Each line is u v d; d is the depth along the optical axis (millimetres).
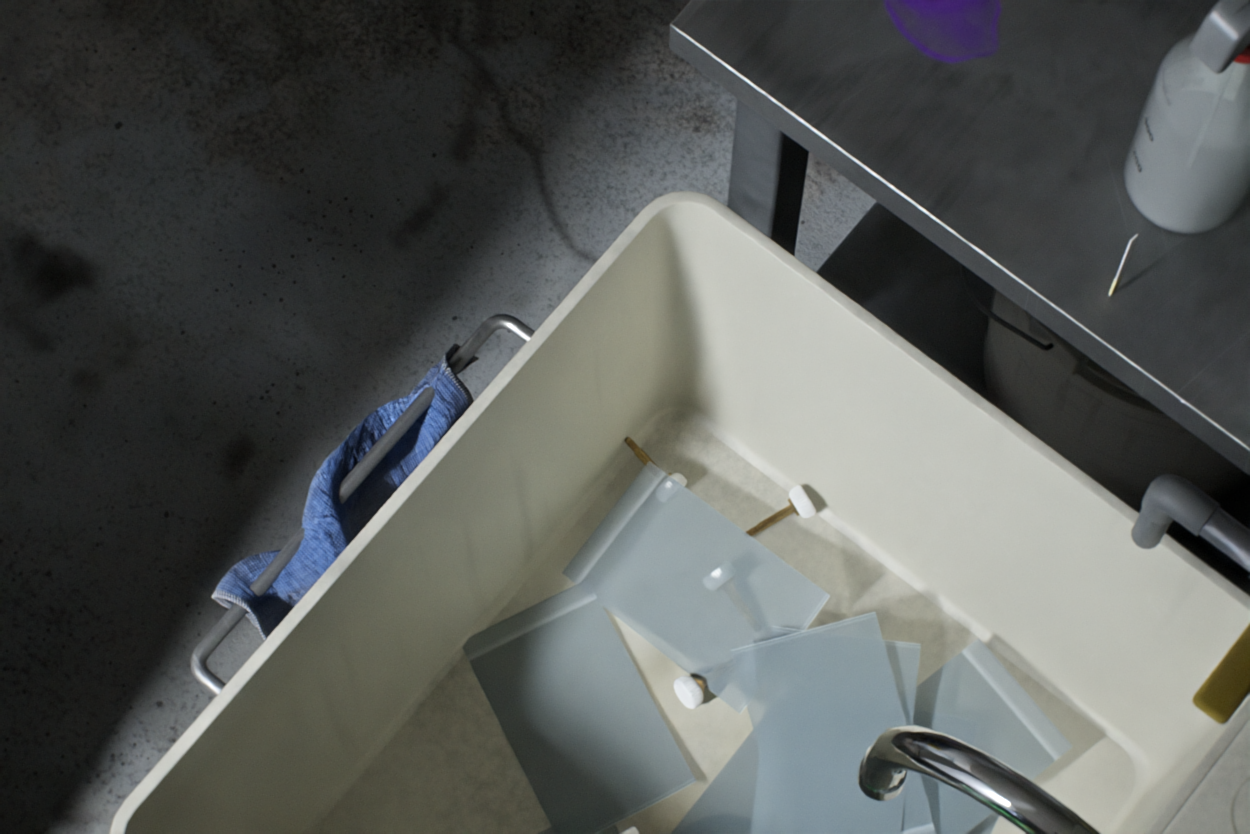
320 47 3091
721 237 2131
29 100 3069
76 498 2942
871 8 2111
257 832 2210
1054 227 2063
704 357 2306
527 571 2349
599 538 2359
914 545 2310
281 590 2088
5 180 3043
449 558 2192
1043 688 2327
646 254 2144
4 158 3050
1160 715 2245
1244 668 1655
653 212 2106
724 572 2326
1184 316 2044
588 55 3091
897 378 2114
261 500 2944
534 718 2315
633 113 3072
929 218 2069
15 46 3087
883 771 1717
